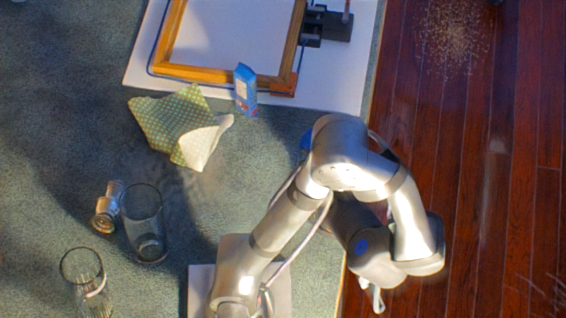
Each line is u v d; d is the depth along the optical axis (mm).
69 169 1820
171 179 1807
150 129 1838
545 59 3070
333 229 1556
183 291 1687
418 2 3195
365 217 1524
